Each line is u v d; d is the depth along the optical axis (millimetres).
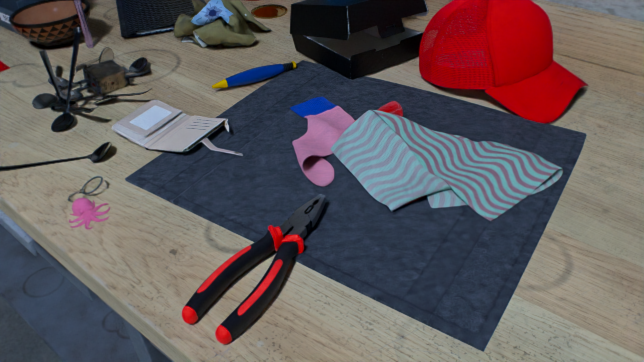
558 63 797
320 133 713
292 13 900
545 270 523
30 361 1478
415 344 461
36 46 1012
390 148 636
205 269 539
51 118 791
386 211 594
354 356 454
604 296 494
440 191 608
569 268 524
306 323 483
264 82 857
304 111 767
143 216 607
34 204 630
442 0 996
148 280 530
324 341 467
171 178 655
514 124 727
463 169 630
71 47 1000
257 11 1109
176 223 596
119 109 804
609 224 571
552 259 534
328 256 542
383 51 848
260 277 529
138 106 809
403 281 513
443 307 487
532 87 744
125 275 536
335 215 592
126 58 950
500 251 540
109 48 911
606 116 745
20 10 1002
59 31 953
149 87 857
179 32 976
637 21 812
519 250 540
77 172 679
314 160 667
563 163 654
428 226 573
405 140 637
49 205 628
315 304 500
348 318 486
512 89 748
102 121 778
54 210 620
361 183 628
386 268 527
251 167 668
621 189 617
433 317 478
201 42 964
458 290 502
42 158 707
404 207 598
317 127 720
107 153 711
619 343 453
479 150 656
